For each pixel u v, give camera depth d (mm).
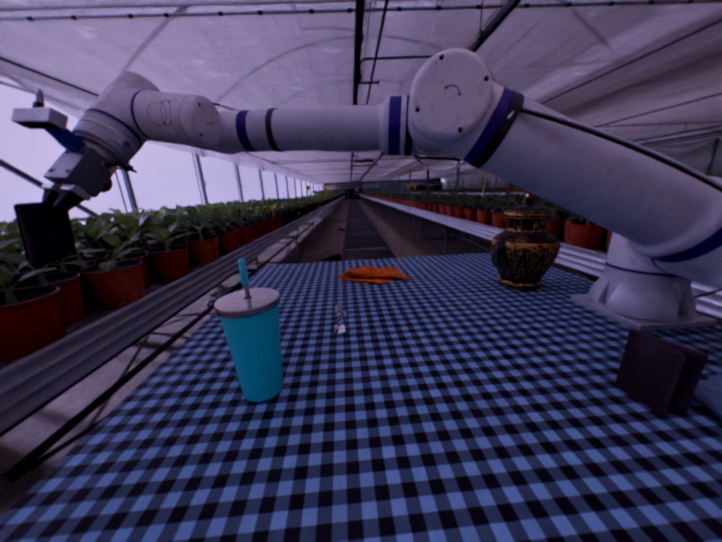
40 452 750
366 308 814
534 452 355
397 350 594
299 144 672
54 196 506
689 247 457
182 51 3046
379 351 593
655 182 438
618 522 279
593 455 348
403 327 692
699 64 3968
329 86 4232
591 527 275
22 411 675
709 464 331
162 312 1180
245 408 449
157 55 3114
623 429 383
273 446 379
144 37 2742
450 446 368
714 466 329
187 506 309
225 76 3729
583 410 417
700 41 3305
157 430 413
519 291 895
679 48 3468
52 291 847
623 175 440
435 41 3069
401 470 339
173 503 313
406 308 803
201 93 4285
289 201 4529
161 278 1380
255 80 3897
